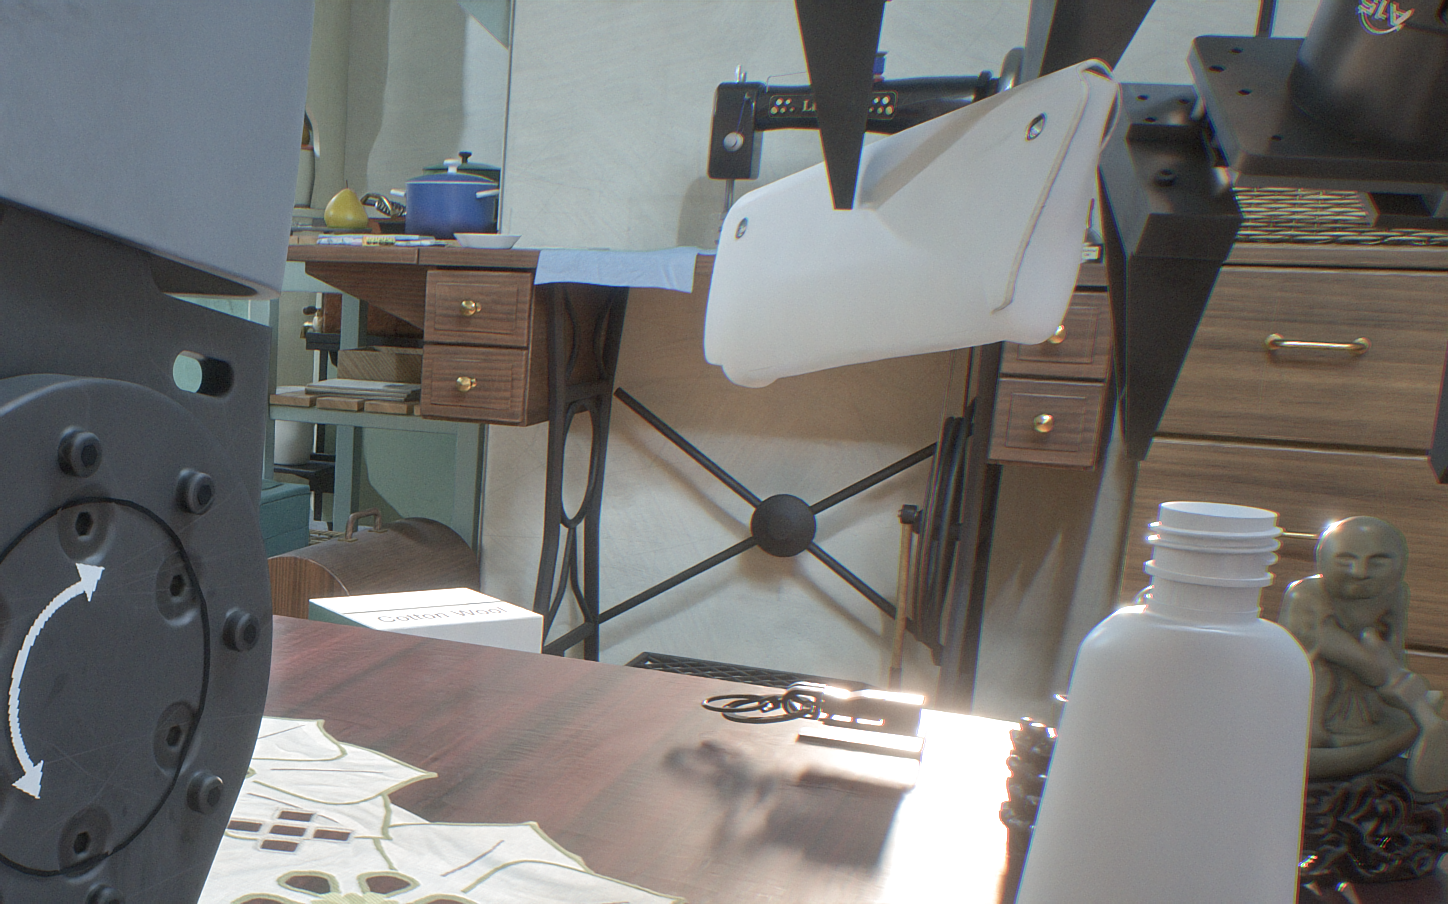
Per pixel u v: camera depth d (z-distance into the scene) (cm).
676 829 56.0
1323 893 51.6
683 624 285.7
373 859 52.5
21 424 12.8
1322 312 196.4
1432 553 195.6
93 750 14.1
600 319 264.1
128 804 14.5
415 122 525.1
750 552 277.8
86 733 14.0
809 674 276.9
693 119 269.2
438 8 514.5
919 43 251.0
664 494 283.1
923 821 57.3
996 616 261.0
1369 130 46.4
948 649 230.6
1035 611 258.1
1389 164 45.8
